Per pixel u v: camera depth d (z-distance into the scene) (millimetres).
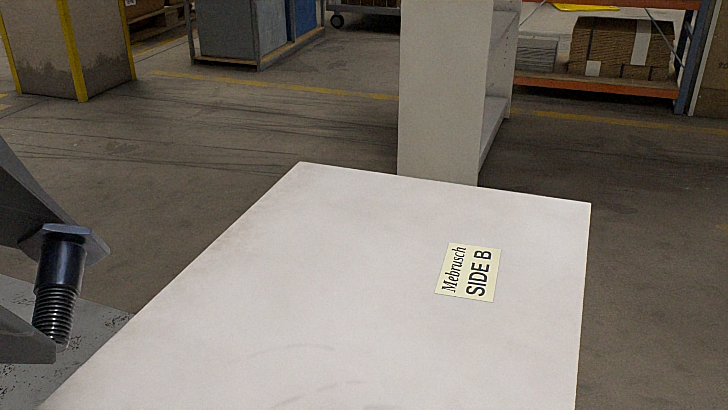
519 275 464
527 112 2914
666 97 2856
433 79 2057
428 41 2007
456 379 372
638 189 2223
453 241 507
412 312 427
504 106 2699
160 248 1907
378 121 2832
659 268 1792
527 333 407
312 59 3740
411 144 2186
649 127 2736
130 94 3192
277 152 2536
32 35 3015
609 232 1967
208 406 355
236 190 2242
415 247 499
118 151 2557
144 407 355
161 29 4357
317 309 431
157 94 3189
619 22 3032
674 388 1385
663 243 1908
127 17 4046
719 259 1830
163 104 3055
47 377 482
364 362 385
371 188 591
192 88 3271
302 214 548
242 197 2195
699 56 2803
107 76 3218
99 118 2892
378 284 456
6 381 479
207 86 3299
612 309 1630
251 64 3522
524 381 370
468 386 367
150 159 2485
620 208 2103
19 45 3069
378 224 532
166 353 394
